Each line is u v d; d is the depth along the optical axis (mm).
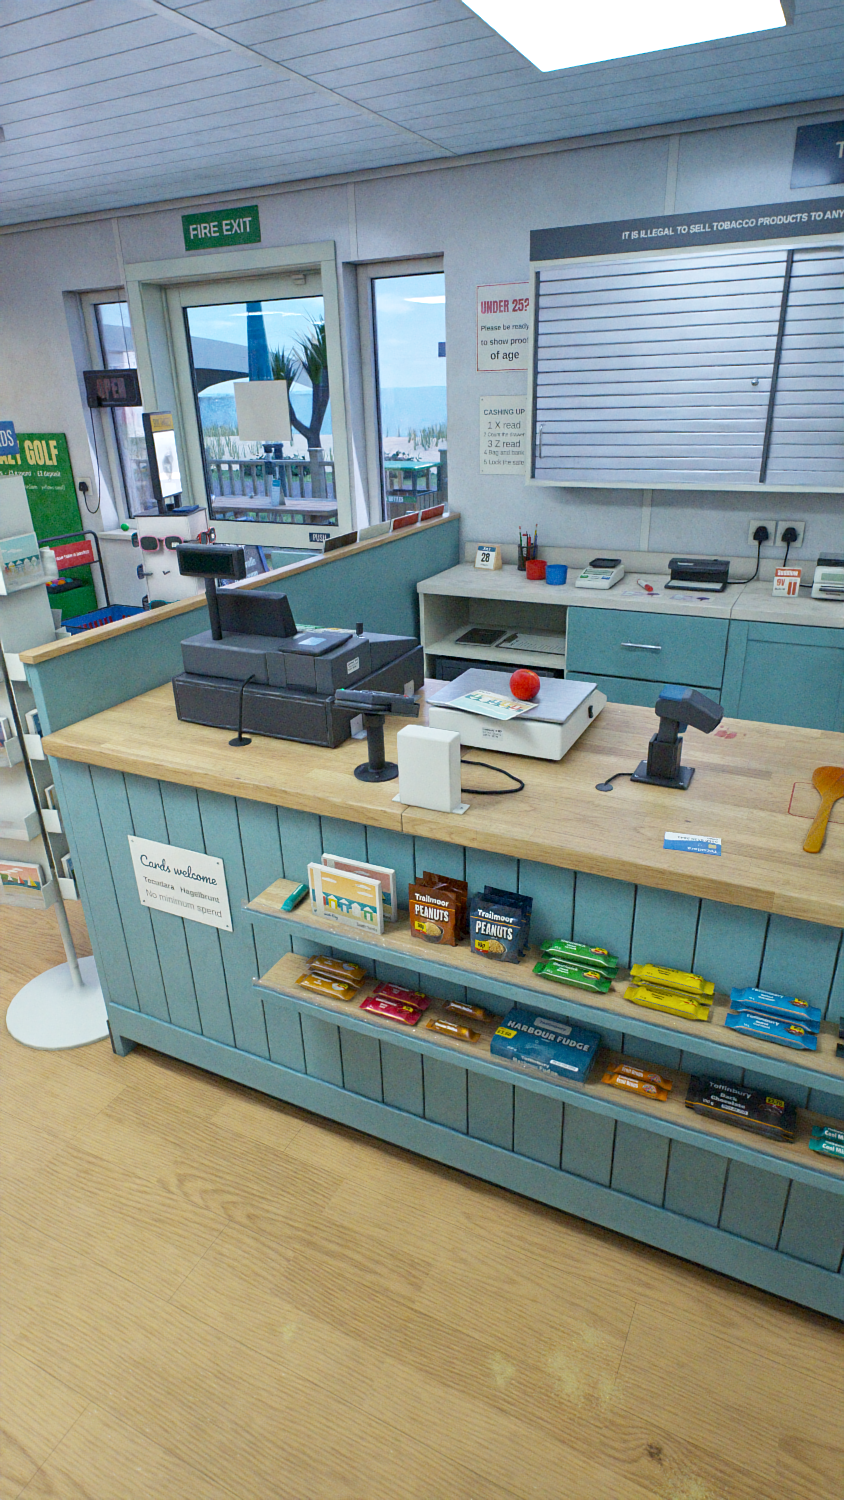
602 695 1810
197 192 3449
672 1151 1494
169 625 2106
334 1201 1799
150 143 2755
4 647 1883
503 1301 1593
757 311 2598
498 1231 1725
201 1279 1649
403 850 1509
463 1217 1756
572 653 3039
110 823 1857
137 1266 1677
